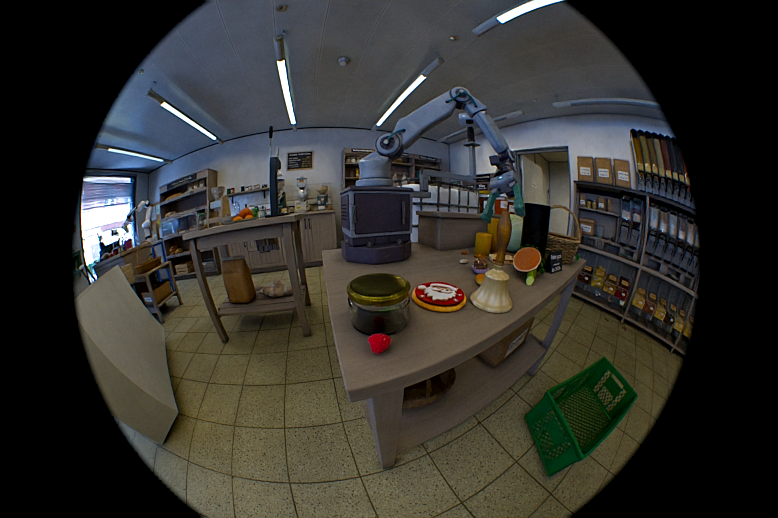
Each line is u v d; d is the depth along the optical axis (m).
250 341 1.078
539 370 0.747
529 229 0.457
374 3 0.324
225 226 0.818
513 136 2.099
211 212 1.010
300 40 0.607
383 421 0.232
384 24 0.566
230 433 0.366
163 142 0.835
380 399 0.206
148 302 0.762
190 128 1.060
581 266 0.441
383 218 0.510
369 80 1.437
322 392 0.784
